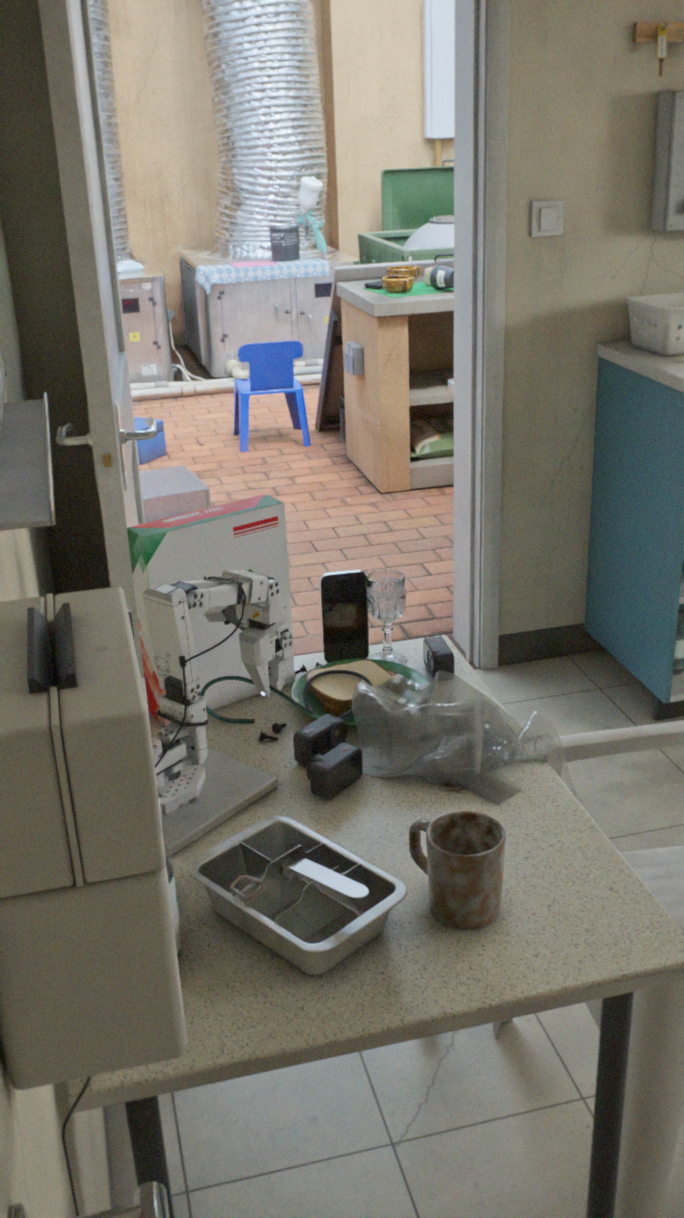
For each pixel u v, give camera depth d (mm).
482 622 3296
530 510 3207
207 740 1568
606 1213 1325
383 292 4751
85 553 2940
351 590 1727
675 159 2835
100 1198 1442
